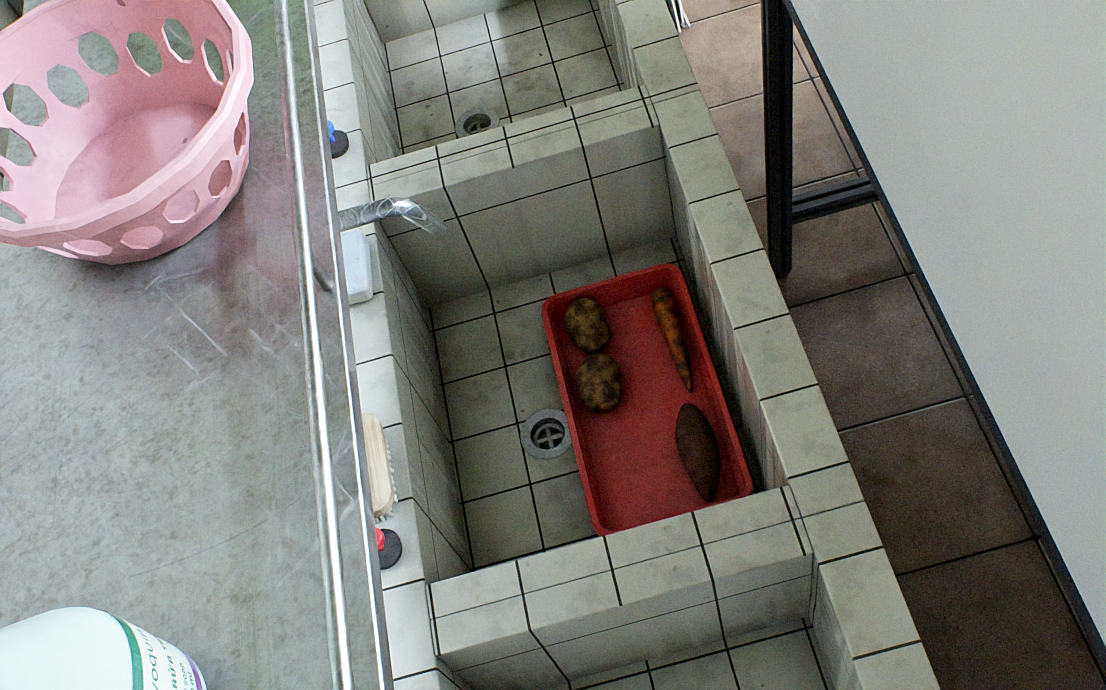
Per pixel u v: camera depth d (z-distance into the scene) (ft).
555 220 5.087
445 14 6.486
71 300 1.679
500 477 4.871
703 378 4.908
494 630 3.624
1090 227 2.406
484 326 5.325
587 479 4.608
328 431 1.347
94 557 1.429
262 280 1.629
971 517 6.228
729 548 3.624
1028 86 2.522
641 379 4.994
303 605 1.338
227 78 1.767
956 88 2.969
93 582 1.409
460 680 3.889
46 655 1.027
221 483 1.453
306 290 1.461
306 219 1.539
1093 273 2.452
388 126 5.885
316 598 1.340
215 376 1.550
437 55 6.423
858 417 6.685
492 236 5.085
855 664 3.357
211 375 1.552
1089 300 2.510
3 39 1.724
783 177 6.426
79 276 1.703
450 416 5.089
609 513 4.673
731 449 4.615
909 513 6.307
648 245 5.402
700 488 4.525
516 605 3.656
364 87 5.450
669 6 8.563
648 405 4.915
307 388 1.378
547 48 6.282
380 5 6.329
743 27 8.637
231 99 1.543
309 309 1.444
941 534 6.208
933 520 6.259
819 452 3.746
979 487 6.312
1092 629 3.114
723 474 4.671
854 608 3.445
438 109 6.182
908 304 7.038
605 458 4.815
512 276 5.385
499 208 4.926
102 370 1.594
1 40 1.723
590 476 4.669
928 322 6.944
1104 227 2.341
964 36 2.816
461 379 5.186
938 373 6.742
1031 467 3.195
